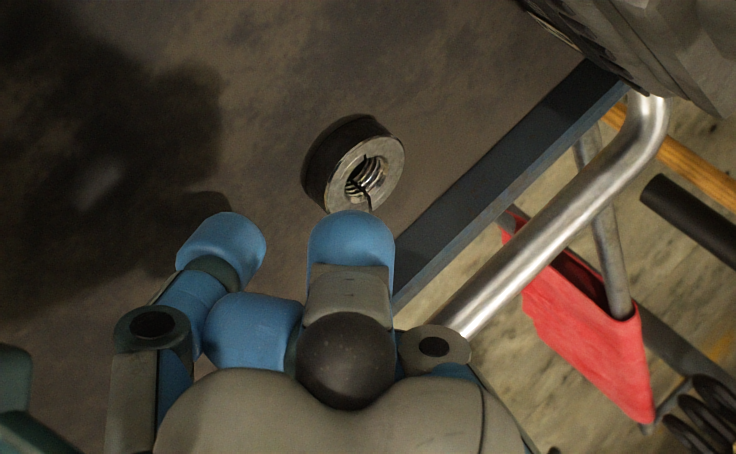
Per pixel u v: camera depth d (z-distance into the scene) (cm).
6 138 25.6
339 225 25.7
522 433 23.9
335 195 34.3
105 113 27.2
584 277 90.2
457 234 40.6
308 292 25.4
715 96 30.3
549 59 40.6
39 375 31.8
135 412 23.6
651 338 115.6
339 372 19.2
